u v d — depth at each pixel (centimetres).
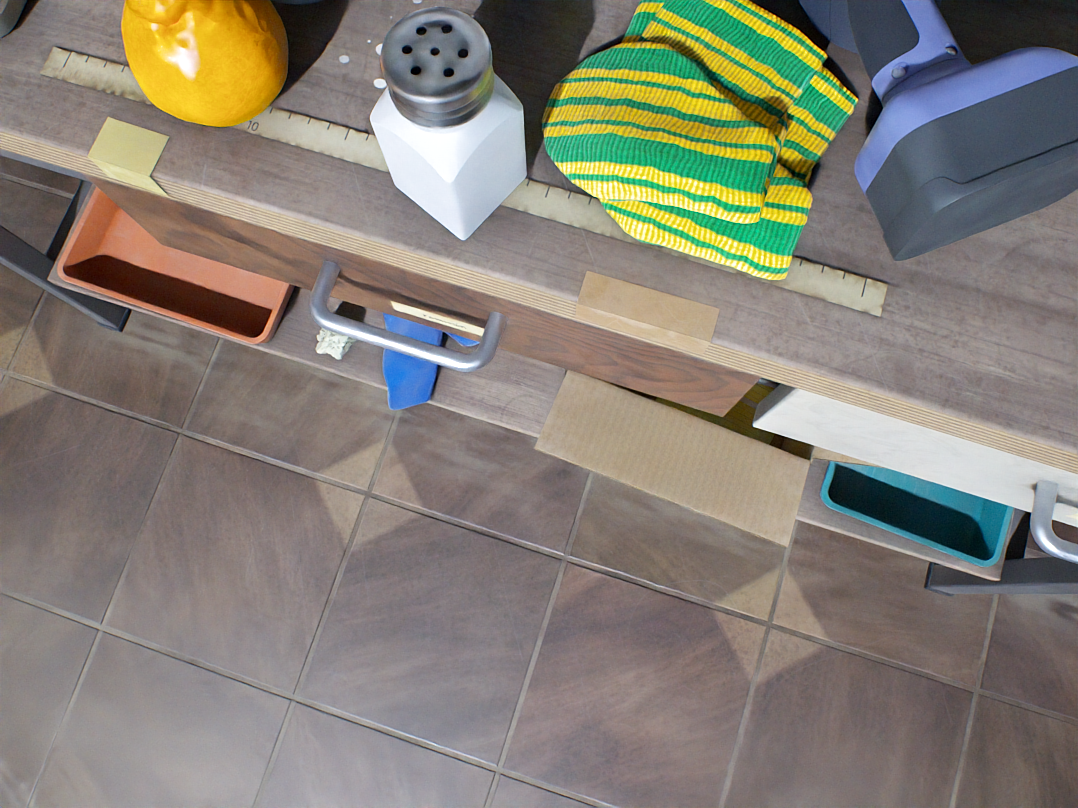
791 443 91.1
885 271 37.2
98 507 115.8
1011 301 36.8
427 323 52.4
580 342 45.9
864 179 34.4
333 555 113.8
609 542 113.7
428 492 115.6
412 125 31.0
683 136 35.5
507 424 97.1
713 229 35.9
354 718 109.3
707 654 110.2
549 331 45.8
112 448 117.7
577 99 38.1
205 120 36.4
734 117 35.9
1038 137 29.0
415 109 29.6
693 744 107.7
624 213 36.9
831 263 37.3
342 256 44.6
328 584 113.0
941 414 36.0
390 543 114.1
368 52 40.1
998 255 37.3
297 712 109.3
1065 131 28.9
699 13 38.4
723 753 107.4
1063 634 110.0
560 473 115.9
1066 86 29.2
